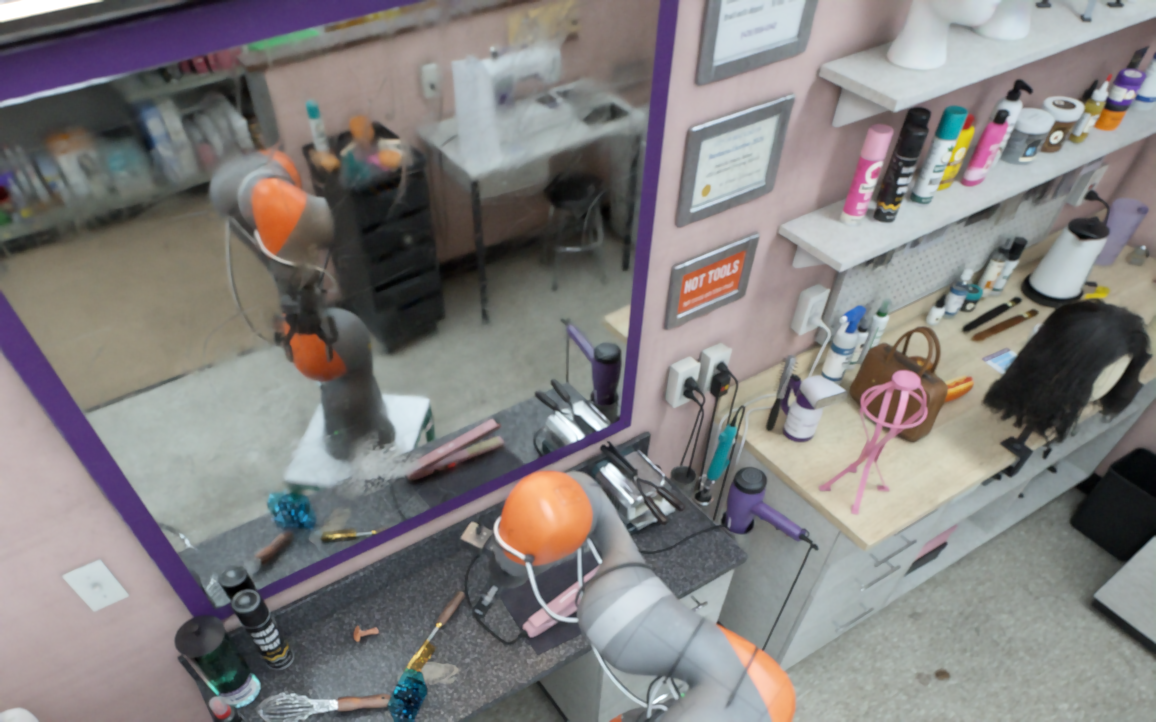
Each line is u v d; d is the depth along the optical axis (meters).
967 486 1.987
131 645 1.567
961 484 1.985
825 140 1.638
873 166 1.629
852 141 1.687
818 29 1.421
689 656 1.013
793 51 1.409
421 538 1.841
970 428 2.104
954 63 1.473
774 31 1.363
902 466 2.025
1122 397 1.818
